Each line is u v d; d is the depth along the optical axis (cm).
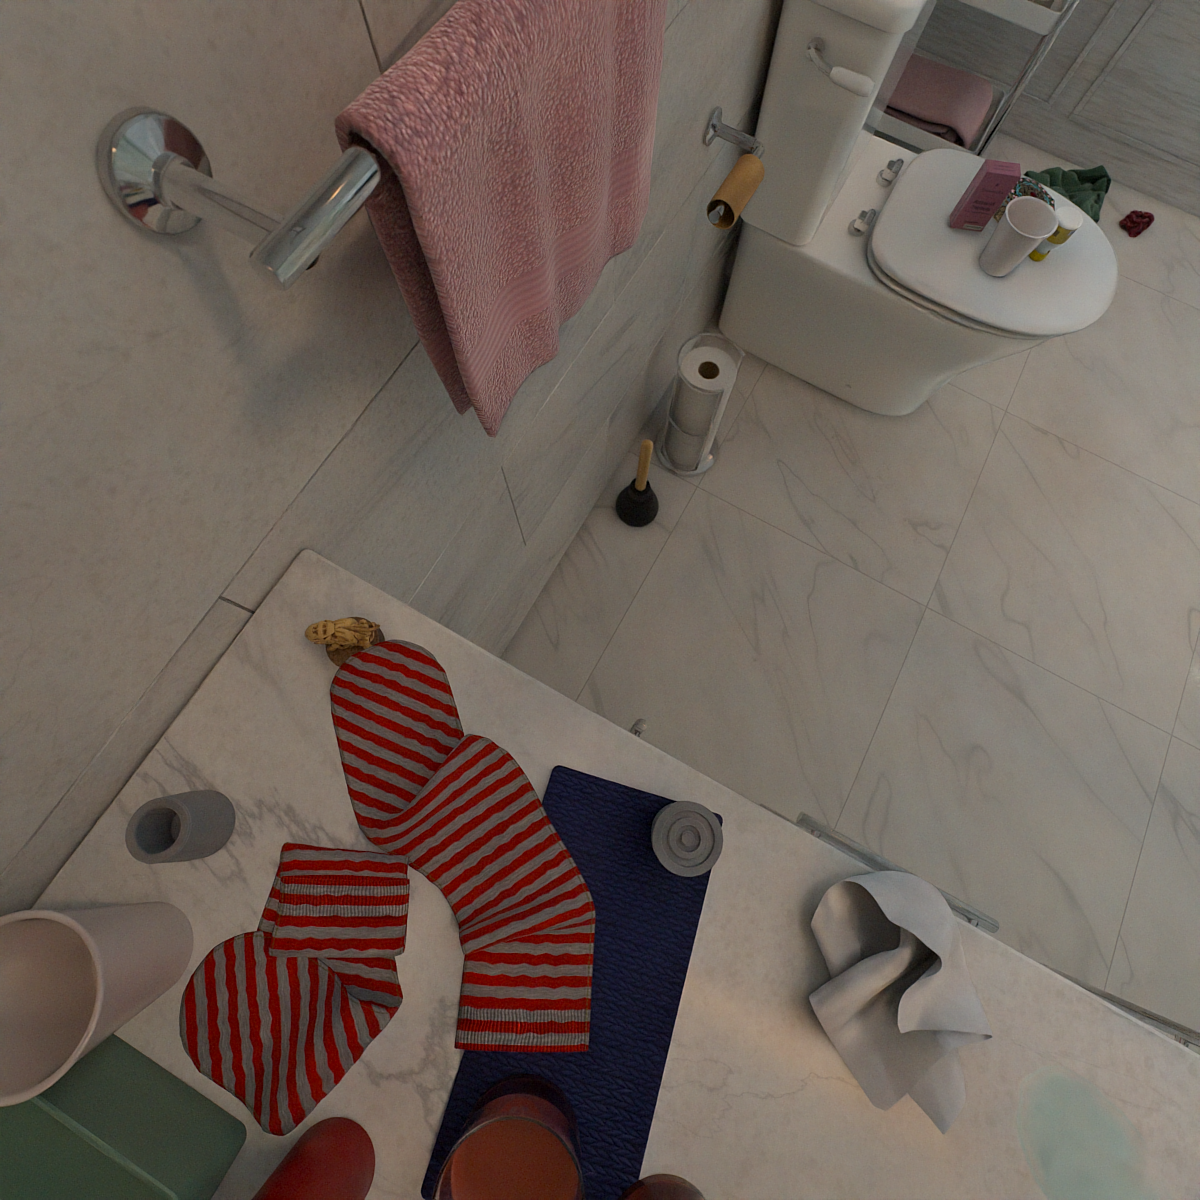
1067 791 130.9
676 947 41.9
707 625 137.5
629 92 42.0
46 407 27.3
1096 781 131.8
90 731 38.8
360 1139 37.5
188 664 44.0
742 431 151.7
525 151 34.0
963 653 138.5
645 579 139.8
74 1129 32.2
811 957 42.5
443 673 46.6
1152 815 130.3
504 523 92.7
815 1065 40.7
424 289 37.7
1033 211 105.1
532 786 44.6
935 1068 38.5
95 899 41.4
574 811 44.1
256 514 42.9
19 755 34.9
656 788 45.2
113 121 24.3
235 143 29.2
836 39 84.3
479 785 44.1
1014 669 138.0
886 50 83.2
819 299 127.0
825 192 105.0
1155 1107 41.0
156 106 25.5
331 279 38.6
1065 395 159.5
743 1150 39.2
